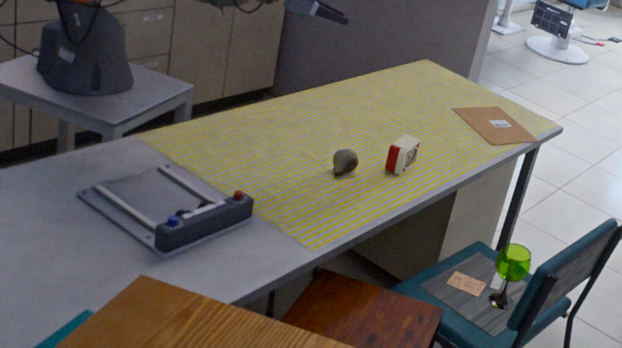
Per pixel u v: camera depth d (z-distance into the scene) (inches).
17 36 108.69
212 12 137.25
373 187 85.74
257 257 69.36
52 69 90.06
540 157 173.53
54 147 124.00
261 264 68.64
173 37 132.19
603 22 301.15
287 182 81.77
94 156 76.33
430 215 109.87
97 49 89.65
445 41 139.55
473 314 86.33
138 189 72.86
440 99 113.36
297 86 159.91
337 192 82.74
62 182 71.23
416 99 110.91
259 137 88.65
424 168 92.99
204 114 148.61
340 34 151.14
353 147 92.76
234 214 71.42
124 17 122.25
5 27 106.70
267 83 157.57
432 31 140.43
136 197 71.67
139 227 67.94
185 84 99.69
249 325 48.95
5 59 108.61
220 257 67.95
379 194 84.76
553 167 170.73
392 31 144.82
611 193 167.12
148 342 45.43
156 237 65.80
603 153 185.52
